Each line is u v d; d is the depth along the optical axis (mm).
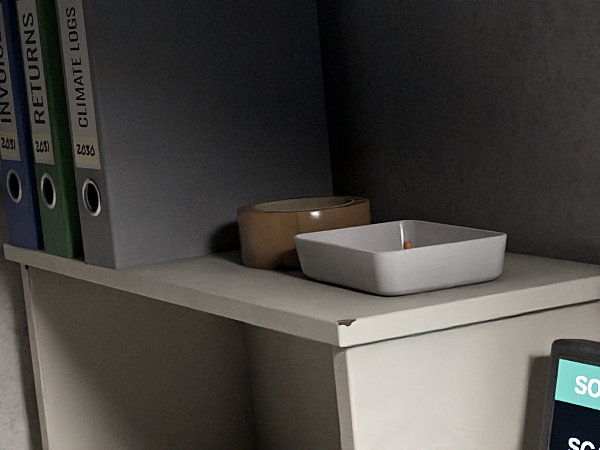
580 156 1091
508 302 996
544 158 1125
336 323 936
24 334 1492
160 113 1224
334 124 1364
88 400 1455
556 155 1113
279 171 1293
